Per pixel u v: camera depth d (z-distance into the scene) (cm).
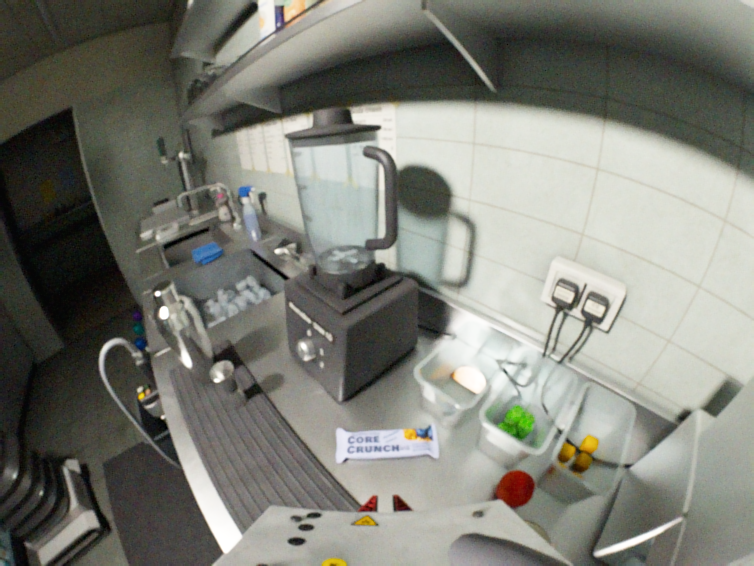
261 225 121.6
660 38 10.0
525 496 27.7
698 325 22.4
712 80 9.2
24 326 136.2
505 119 34.7
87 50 95.8
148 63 144.4
